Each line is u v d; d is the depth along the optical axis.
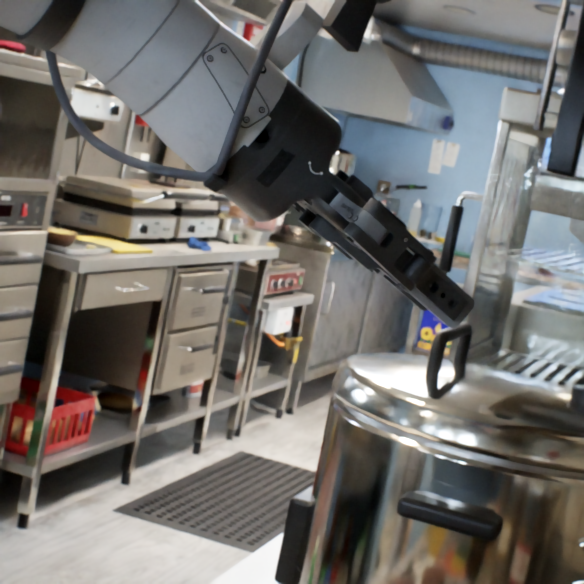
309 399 7.439
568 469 1.219
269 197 0.785
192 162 0.789
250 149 0.771
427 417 1.236
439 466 1.229
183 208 5.348
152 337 5.006
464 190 8.836
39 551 4.169
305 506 1.384
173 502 4.963
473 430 1.218
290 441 6.338
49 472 5.034
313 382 7.977
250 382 6.173
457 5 7.696
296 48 0.811
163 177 6.283
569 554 1.234
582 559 1.241
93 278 4.353
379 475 1.263
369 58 7.728
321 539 1.322
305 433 6.572
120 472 5.229
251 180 0.780
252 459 5.809
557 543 1.228
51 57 0.794
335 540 1.300
